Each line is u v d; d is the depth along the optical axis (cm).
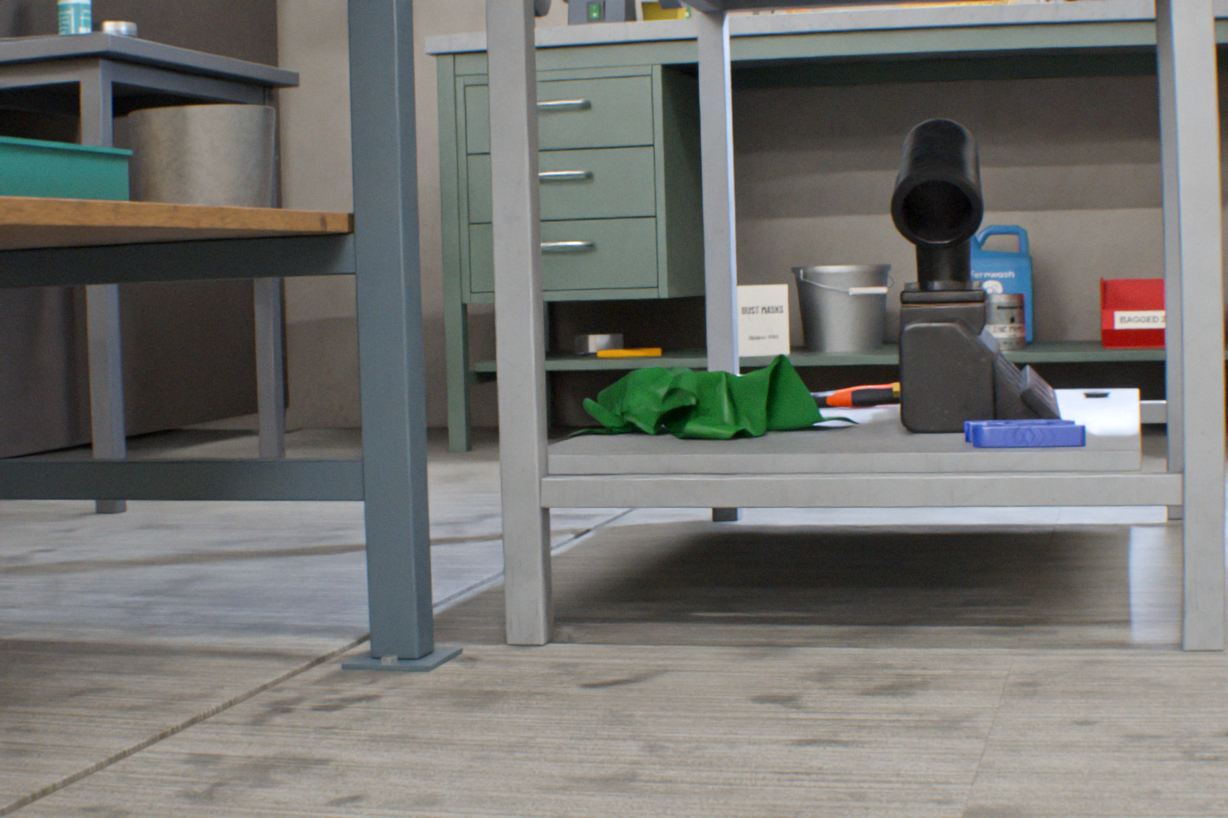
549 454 209.6
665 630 212.9
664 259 426.1
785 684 182.7
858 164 486.1
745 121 492.5
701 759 155.3
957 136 233.9
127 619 228.6
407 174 195.3
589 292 430.8
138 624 225.0
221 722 172.9
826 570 251.6
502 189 203.5
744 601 230.0
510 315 204.2
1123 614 211.4
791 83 482.2
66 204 143.0
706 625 215.1
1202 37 184.5
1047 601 221.9
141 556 283.0
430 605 200.3
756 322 437.2
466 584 249.4
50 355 404.6
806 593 234.2
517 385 204.6
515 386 204.7
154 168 186.3
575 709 175.1
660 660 196.4
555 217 431.5
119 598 244.4
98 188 155.5
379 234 194.5
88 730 170.2
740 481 199.9
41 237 167.0
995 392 218.8
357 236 195.1
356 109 194.2
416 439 197.1
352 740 165.2
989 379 218.2
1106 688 174.7
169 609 235.3
